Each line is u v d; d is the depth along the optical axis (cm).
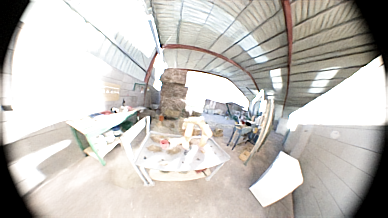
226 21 95.4
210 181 67.8
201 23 132.9
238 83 973.8
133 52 109.6
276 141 181.7
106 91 55.8
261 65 310.6
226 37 197.0
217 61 544.5
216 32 179.4
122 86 112.0
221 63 570.5
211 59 529.4
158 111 531.1
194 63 652.9
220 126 485.3
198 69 840.4
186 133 72.2
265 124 86.9
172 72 467.3
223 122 642.5
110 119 53.6
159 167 38.2
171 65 678.9
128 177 30.2
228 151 177.2
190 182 64.6
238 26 98.5
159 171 61.9
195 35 222.9
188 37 241.4
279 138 215.8
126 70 121.1
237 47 250.6
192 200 30.4
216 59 507.5
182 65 704.0
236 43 209.9
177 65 693.6
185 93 529.1
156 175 52.0
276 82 309.9
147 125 85.7
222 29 148.3
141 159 36.9
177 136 107.5
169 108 455.8
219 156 70.7
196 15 89.9
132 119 203.6
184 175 68.2
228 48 292.2
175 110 434.6
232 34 159.5
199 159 62.4
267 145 166.1
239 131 177.4
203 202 27.4
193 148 86.6
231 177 69.9
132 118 203.6
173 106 458.4
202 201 29.0
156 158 48.1
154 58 282.2
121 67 92.9
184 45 313.7
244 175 64.9
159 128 259.5
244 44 195.9
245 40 163.4
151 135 87.0
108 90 61.0
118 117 74.5
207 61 584.7
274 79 311.0
